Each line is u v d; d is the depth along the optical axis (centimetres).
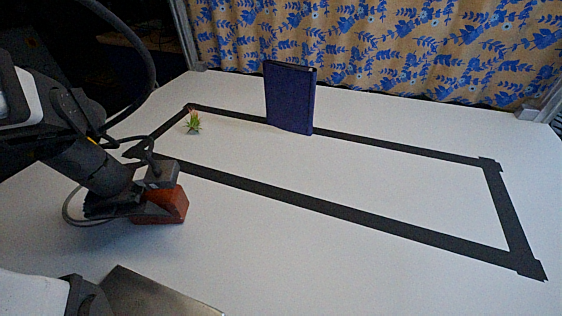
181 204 45.3
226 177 55.8
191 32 98.6
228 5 86.6
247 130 69.8
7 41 197.6
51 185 54.7
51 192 53.1
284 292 37.2
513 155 60.1
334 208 48.8
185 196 47.3
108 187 35.4
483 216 47.0
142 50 18.8
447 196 50.8
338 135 67.4
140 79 140.9
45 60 223.1
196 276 39.2
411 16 69.7
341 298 36.5
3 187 54.4
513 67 70.3
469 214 47.3
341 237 44.0
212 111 78.1
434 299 36.2
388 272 39.2
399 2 68.7
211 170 57.6
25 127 24.9
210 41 98.9
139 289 36.1
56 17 217.0
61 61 360.6
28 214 48.8
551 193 51.0
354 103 80.7
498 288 37.2
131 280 37.1
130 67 137.3
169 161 37.9
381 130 68.9
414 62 75.9
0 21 188.3
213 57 103.4
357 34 77.6
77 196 52.2
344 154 61.3
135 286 36.4
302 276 39.0
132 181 38.2
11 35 199.0
